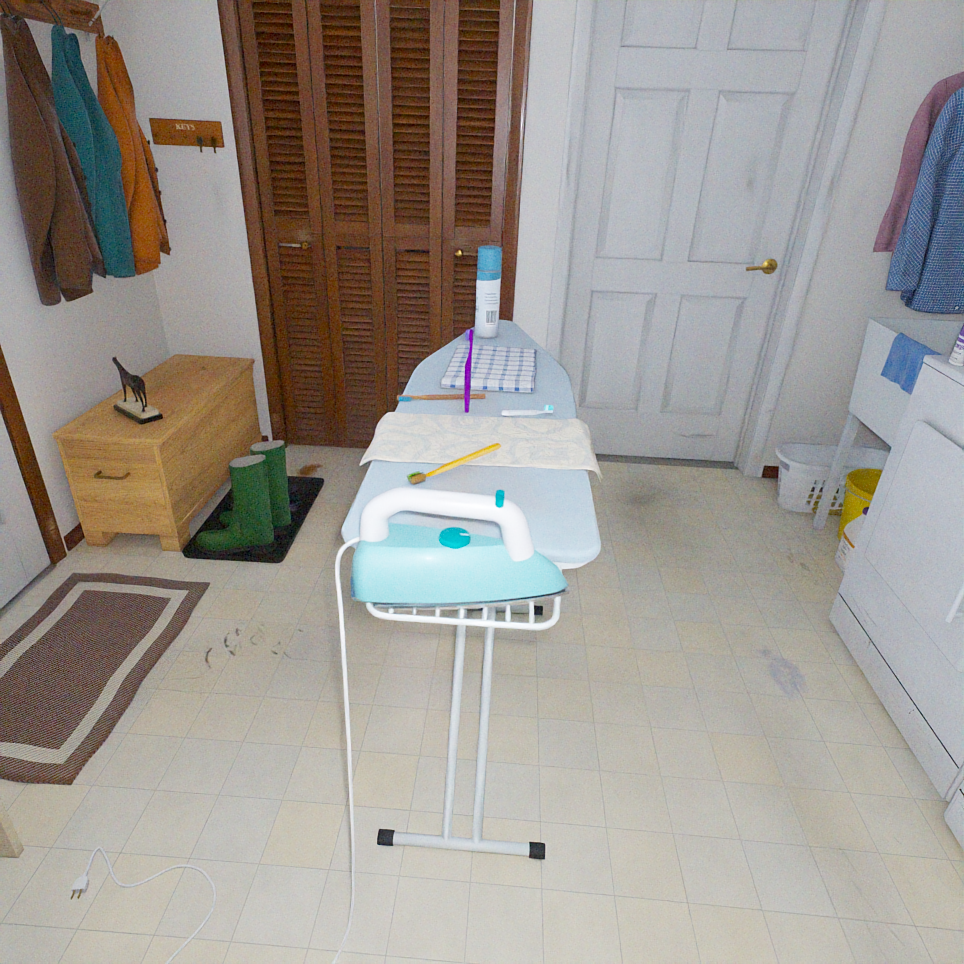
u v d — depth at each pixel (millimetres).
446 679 1919
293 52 2462
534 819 1543
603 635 2109
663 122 2583
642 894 1403
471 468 1136
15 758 1633
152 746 1686
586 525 986
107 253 2341
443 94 2503
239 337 2979
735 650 2070
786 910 1387
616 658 2019
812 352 2836
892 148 2465
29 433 2188
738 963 1296
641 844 1499
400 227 2721
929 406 1746
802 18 2405
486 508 810
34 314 2179
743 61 2474
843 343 2810
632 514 2780
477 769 1493
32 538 2232
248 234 2749
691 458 3244
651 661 2013
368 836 1493
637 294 2900
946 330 2361
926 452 1702
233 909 1350
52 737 1694
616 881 1424
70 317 2354
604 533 2641
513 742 1732
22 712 1762
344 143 2598
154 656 1949
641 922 1354
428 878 1416
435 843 1459
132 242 2510
